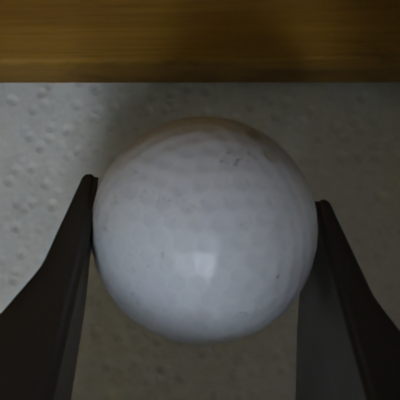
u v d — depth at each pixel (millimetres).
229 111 284
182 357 269
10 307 146
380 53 248
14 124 297
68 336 146
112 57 263
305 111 280
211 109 285
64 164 290
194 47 259
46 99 297
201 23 260
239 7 259
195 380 267
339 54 250
